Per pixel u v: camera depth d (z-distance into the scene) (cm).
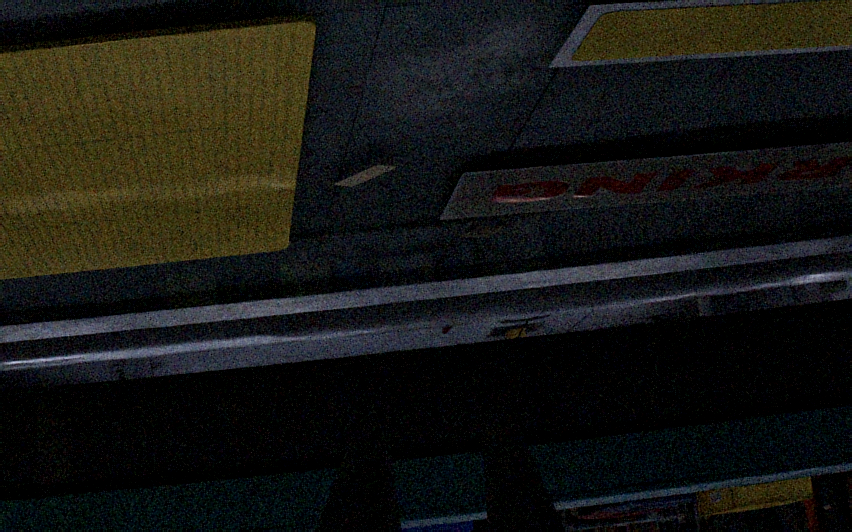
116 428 104.7
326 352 680.7
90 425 104.9
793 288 617.6
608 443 102.2
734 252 119.5
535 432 104.1
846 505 940.8
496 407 104.3
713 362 105.0
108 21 64.5
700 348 105.8
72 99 69.1
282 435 104.1
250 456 103.9
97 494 102.0
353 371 106.9
